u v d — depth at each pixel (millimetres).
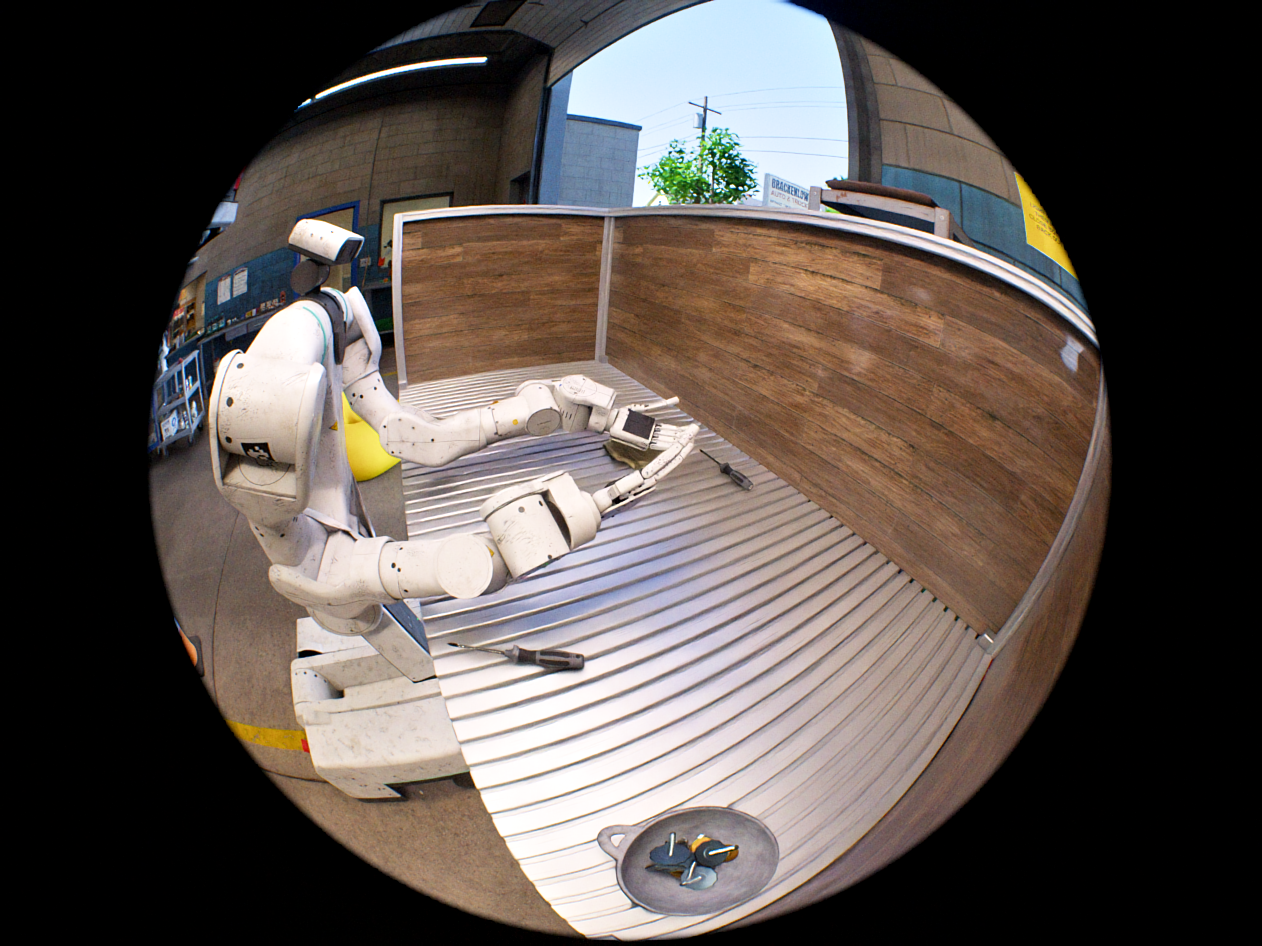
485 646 500
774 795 321
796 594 617
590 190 5527
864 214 877
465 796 804
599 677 479
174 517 1293
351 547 468
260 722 672
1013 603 422
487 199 4865
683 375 1203
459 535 455
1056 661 126
